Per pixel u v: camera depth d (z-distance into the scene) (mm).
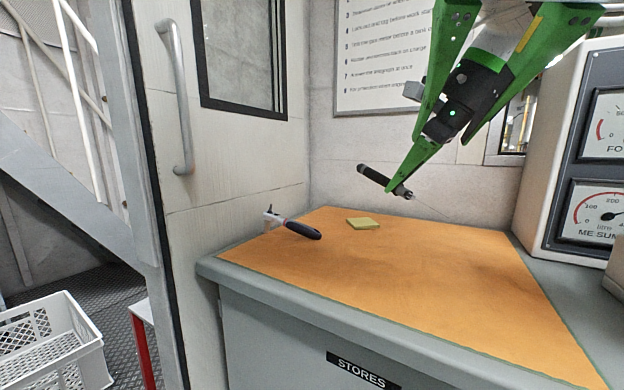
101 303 1524
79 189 1315
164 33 389
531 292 366
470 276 410
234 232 573
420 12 649
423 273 418
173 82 410
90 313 1433
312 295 354
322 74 837
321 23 803
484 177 661
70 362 882
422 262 458
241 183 575
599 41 384
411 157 407
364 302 338
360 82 766
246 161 581
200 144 468
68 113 1729
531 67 175
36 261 1674
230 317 488
